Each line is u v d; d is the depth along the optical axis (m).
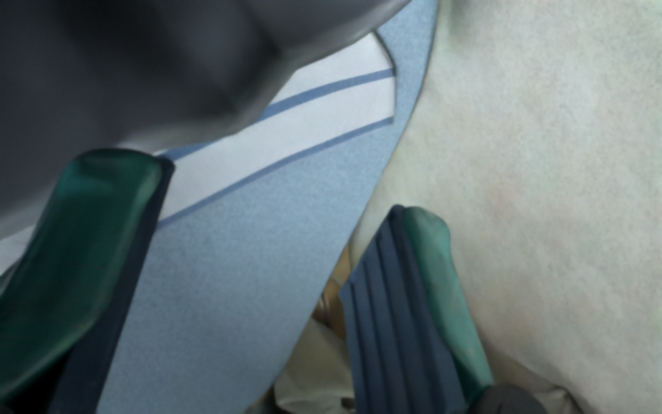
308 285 0.428
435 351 0.086
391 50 0.321
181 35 0.136
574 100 0.560
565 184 0.632
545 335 0.830
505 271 0.849
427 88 0.806
